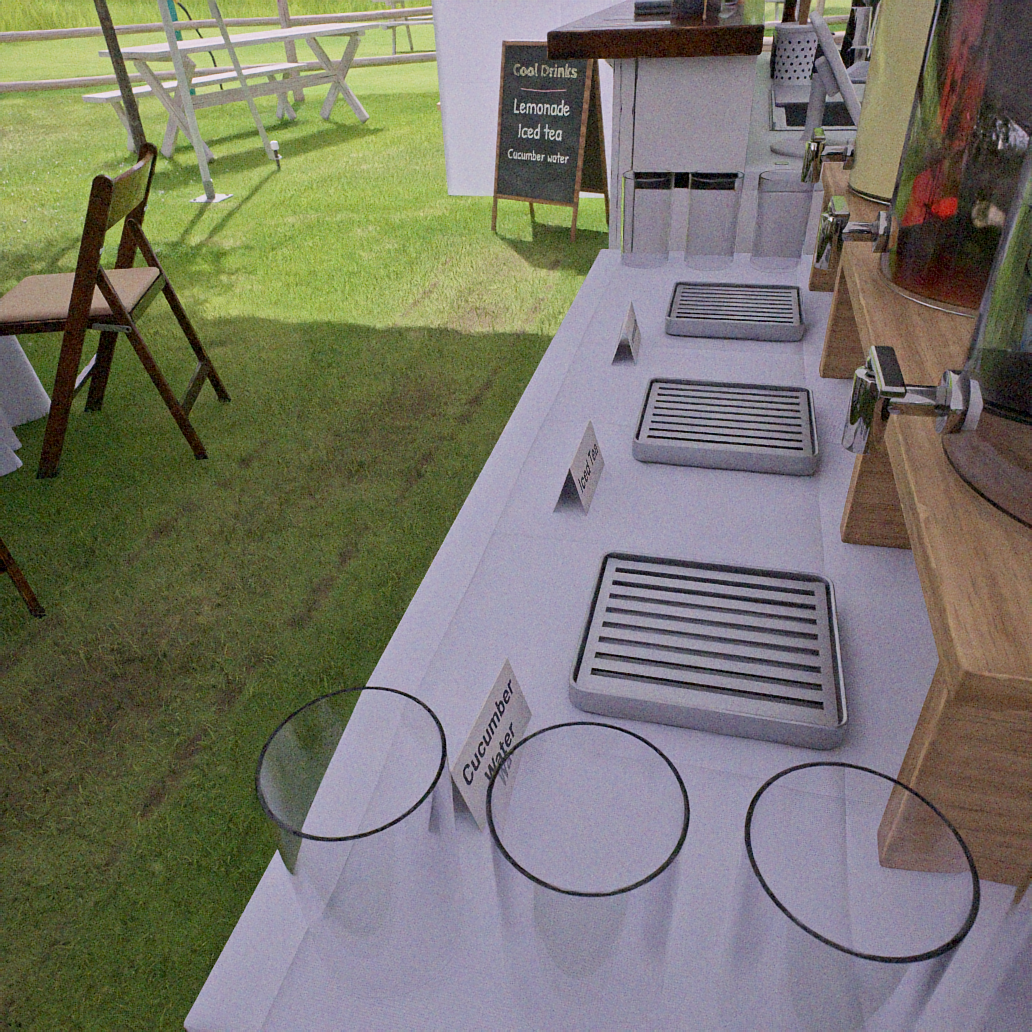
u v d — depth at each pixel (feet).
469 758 1.467
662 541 2.196
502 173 13.422
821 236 2.238
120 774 4.714
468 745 1.468
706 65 4.153
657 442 2.517
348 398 8.706
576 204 12.841
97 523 6.899
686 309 3.443
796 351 3.189
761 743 1.625
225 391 8.705
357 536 6.586
